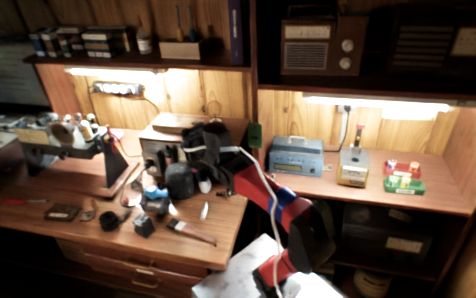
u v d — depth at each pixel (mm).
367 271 1432
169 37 1336
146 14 1305
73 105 1629
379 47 1148
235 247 1674
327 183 1192
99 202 1206
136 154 1462
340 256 1347
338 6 1108
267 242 1067
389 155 1313
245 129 1236
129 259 1129
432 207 1061
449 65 863
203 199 1188
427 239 1196
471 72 856
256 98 990
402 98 887
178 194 1151
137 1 1284
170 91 1488
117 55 1309
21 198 1211
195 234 1038
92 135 1239
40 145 1212
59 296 1732
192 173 1181
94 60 1271
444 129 1257
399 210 1307
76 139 1220
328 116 1353
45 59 1321
